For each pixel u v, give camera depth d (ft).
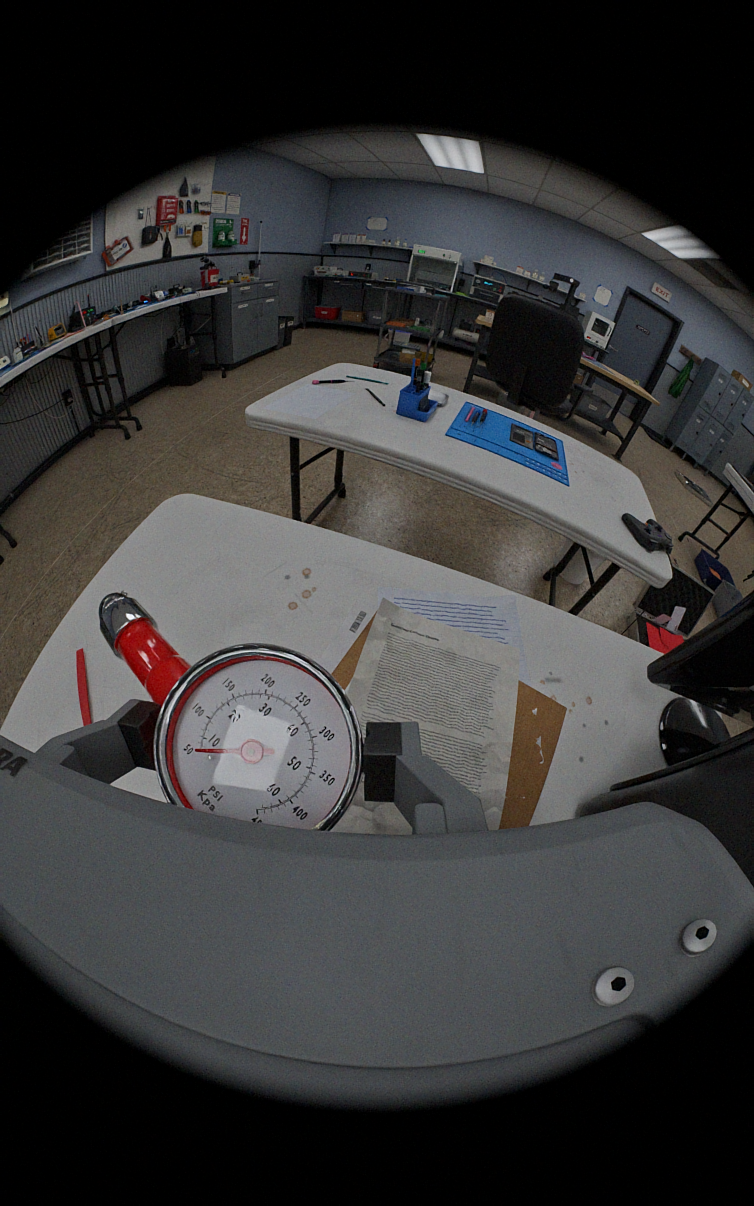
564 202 4.420
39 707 1.007
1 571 3.441
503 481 2.331
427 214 7.733
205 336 7.225
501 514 5.446
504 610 1.625
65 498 4.502
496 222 7.287
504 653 1.495
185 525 1.683
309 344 10.607
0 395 2.789
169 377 7.241
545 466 2.616
